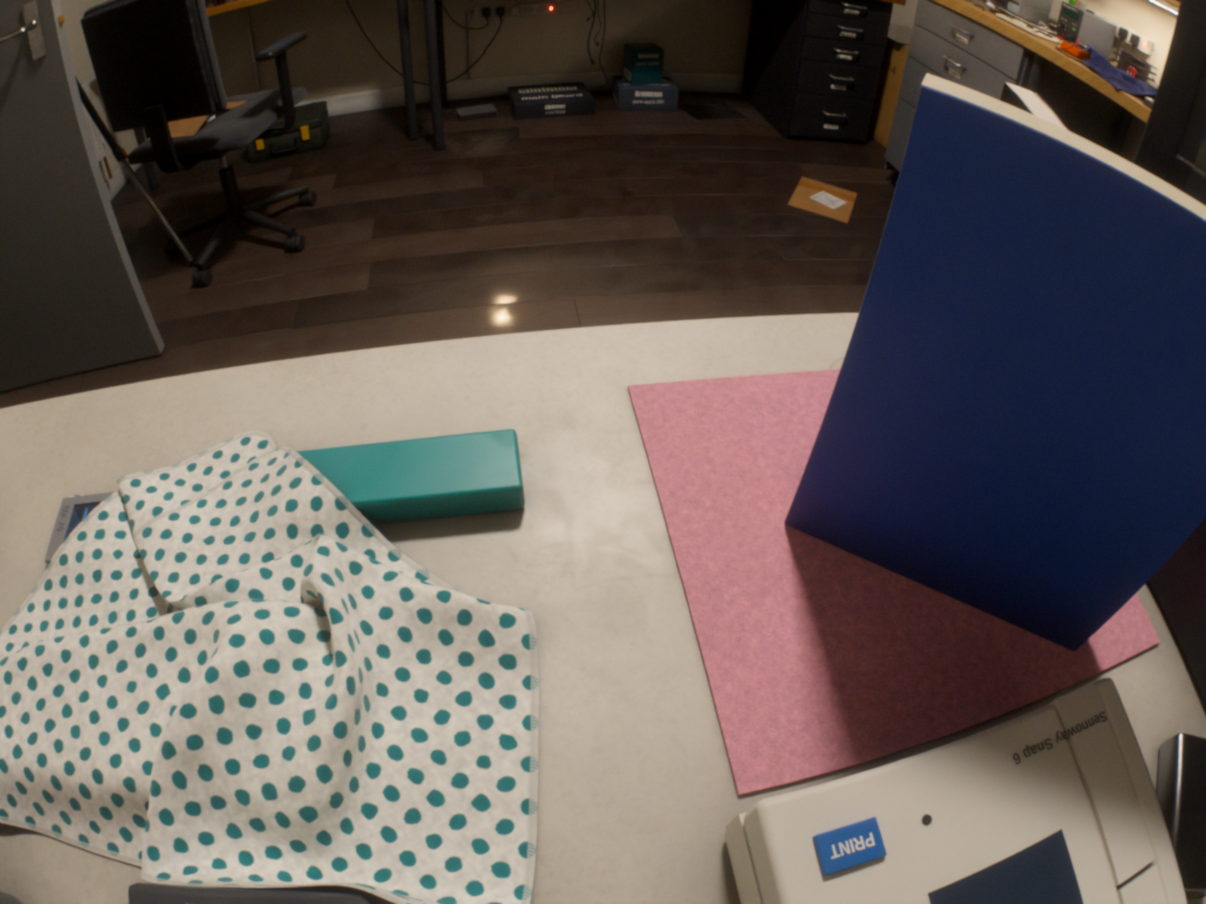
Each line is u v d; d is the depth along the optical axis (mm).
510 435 380
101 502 344
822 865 191
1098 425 226
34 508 350
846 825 200
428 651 309
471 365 447
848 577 343
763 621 326
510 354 456
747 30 2808
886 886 185
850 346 273
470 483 357
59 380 1568
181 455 387
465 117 2668
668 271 1905
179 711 236
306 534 338
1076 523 260
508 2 2567
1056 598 292
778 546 356
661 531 365
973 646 314
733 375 449
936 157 202
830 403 298
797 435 411
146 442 394
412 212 2117
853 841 196
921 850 193
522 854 249
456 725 287
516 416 418
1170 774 237
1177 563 308
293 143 2467
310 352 1640
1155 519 232
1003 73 1585
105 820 222
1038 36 1461
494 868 244
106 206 1280
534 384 437
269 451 385
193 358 1625
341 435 403
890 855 193
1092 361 213
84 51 1901
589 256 1944
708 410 422
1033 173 184
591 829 259
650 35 2787
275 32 2421
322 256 1943
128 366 1605
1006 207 198
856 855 192
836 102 2532
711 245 2014
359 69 2668
